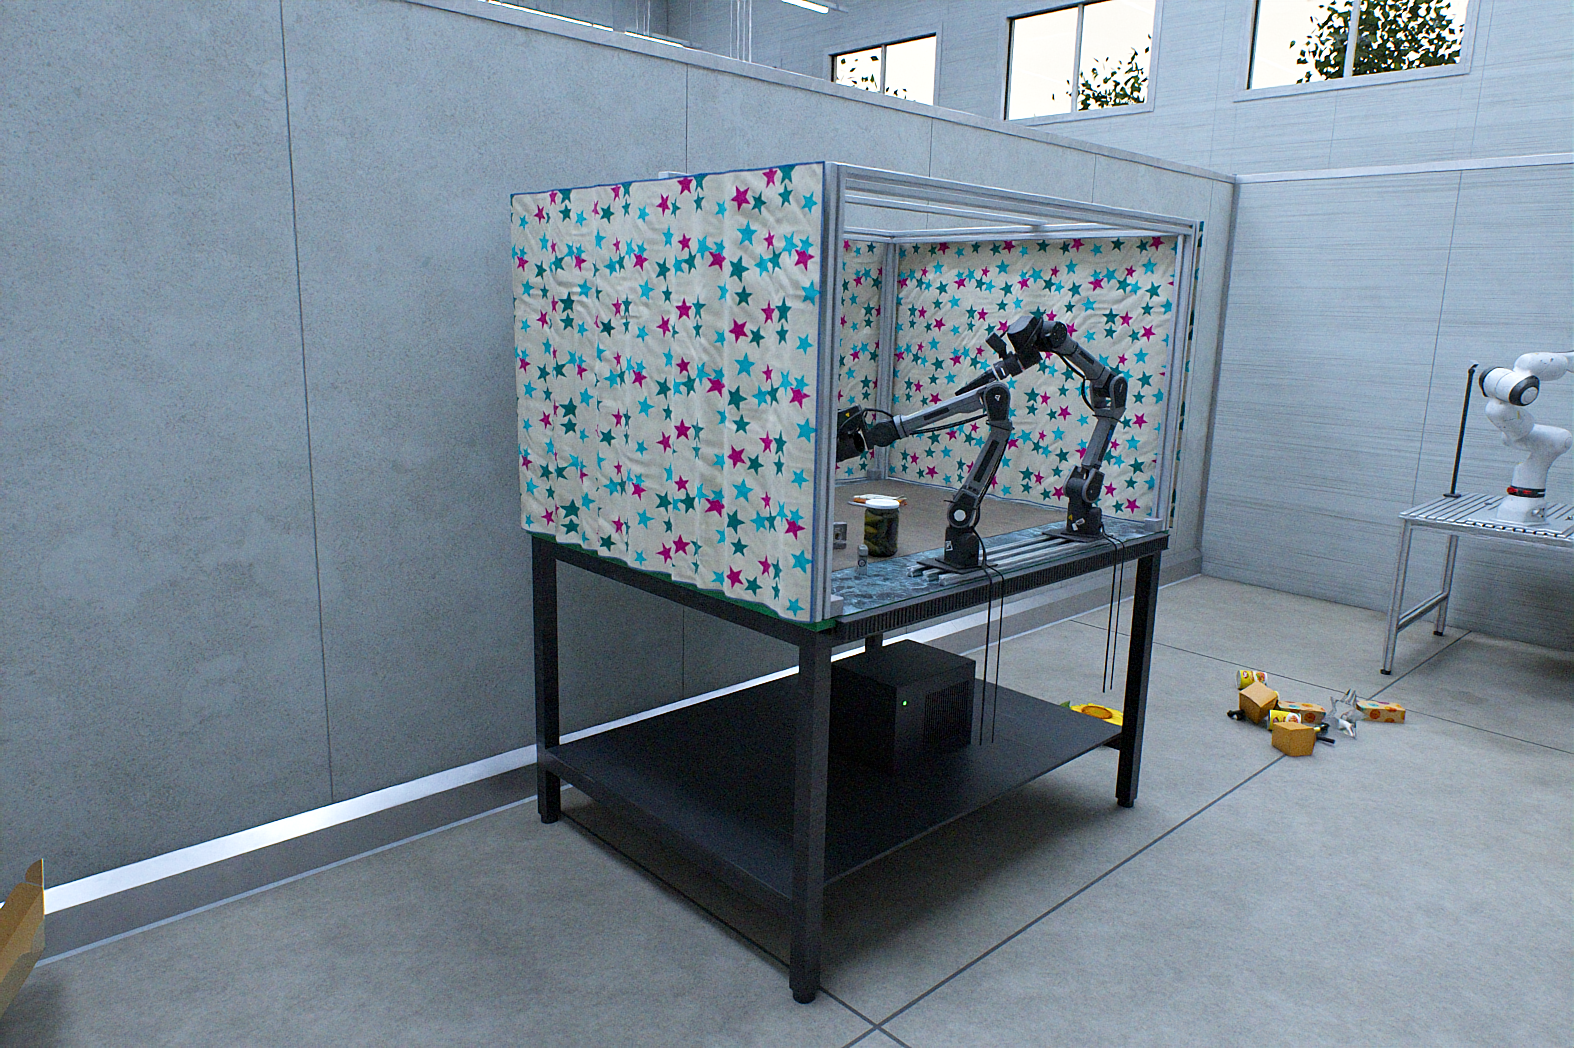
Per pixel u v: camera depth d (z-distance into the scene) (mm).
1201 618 5291
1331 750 3719
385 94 2613
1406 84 9002
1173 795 3338
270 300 2508
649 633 3469
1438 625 5112
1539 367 3952
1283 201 5607
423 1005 2257
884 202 2746
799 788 2210
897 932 2567
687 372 2269
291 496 2615
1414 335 5232
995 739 3146
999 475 3525
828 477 2059
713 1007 2276
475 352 2888
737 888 2409
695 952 2466
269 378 2535
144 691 2459
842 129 3696
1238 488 5966
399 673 2888
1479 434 5079
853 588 2354
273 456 2571
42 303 2205
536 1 13262
